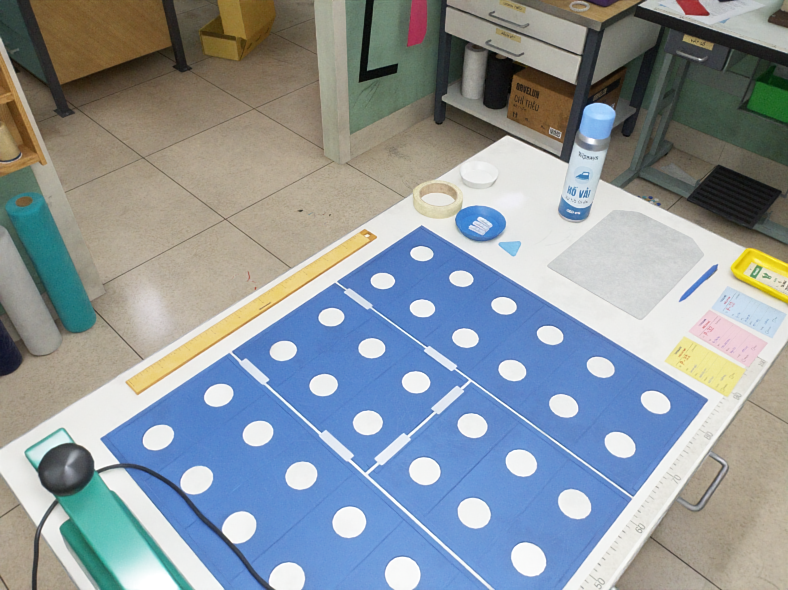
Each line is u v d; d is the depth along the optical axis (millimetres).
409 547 839
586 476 914
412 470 919
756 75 2587
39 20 2862
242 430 958
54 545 837
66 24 2951
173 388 1013
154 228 2528
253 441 948
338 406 989
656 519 873
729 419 988
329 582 806
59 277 1973
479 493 893
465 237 1277
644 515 877
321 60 2571
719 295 1174
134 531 638
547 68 2495
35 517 863
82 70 3107
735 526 1711
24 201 1846
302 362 1049
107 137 2975
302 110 3168
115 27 3117
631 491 897
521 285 1185
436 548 837
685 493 1775
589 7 2335
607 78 2702
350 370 1039
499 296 1161
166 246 2455
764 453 1867
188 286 2307
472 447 943
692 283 1195
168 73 3412
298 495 887
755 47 2012
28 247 1881
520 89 2725
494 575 815
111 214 2584
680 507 1746
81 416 974
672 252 1253
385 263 1217
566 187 1276
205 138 2981
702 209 2663
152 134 2998
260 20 3508
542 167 1450
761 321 1130
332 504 879
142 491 891
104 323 2178
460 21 2672
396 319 1116
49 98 3213
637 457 936
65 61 3030
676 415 988
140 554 632
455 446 944
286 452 933
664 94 2594
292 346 1076
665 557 1651
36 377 2018
